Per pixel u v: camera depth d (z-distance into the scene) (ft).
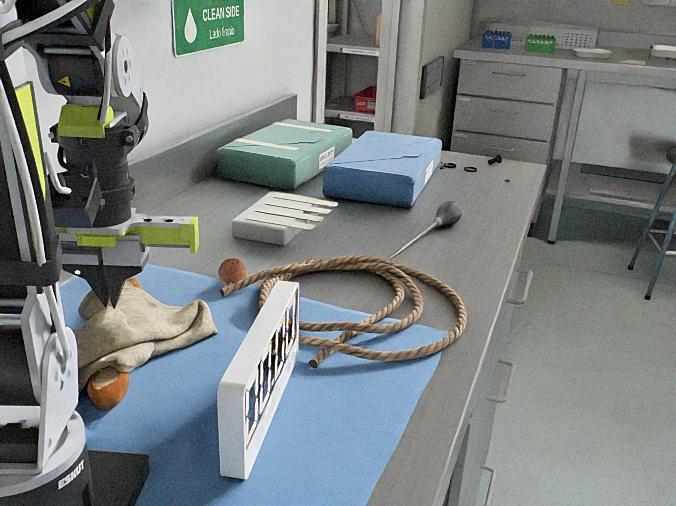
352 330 2.548
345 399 2.229
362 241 3.450
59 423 1.564
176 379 2.295
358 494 1.843
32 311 1.434
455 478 3.526
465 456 3.455
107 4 1.739
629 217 12.631
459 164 4.782
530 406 7.194
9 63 1.293
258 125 4.807
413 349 2.458
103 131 1.976
